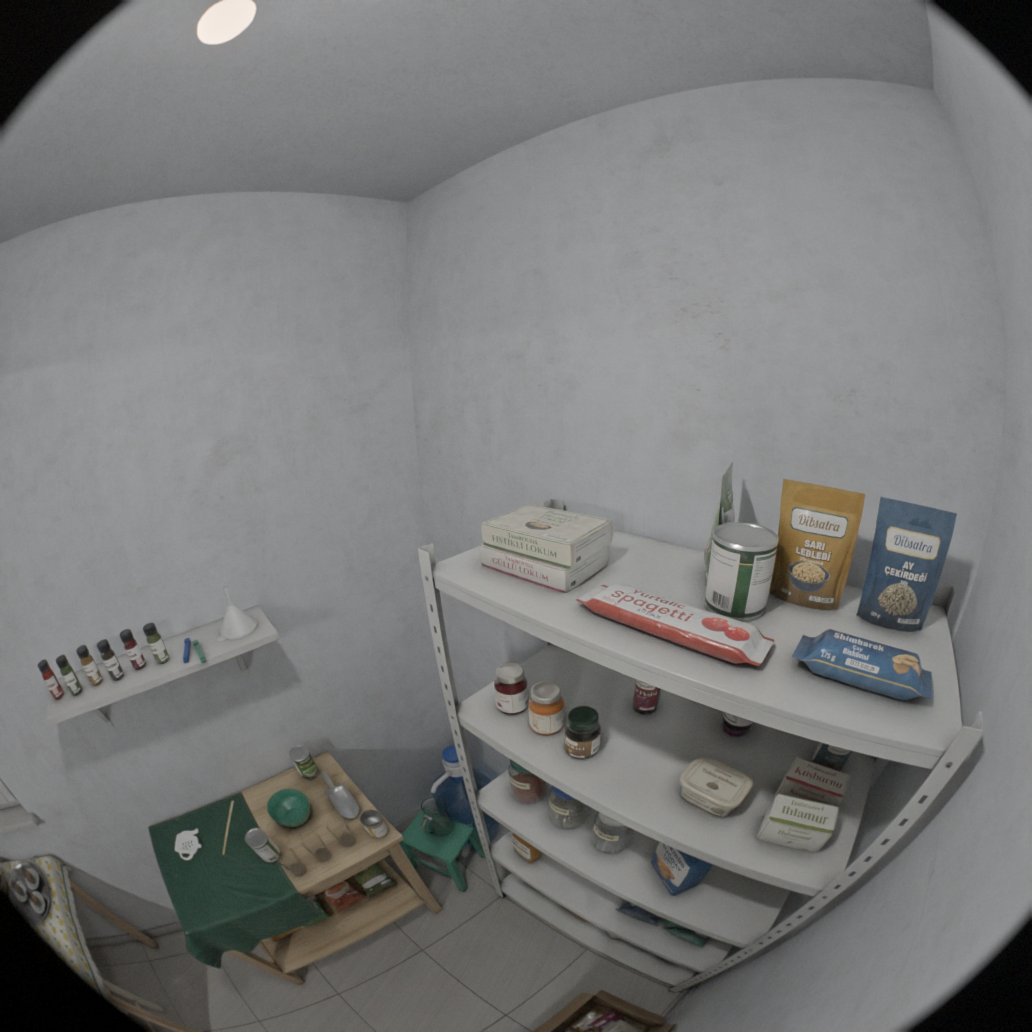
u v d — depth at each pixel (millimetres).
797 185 484
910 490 516
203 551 936
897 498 536
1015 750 145
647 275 748
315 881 746
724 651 471
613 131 663
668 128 587
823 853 413
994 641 297
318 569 1219
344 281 1093
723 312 673
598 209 763
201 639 876
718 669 470
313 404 1120
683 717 829
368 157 791
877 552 483
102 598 700
